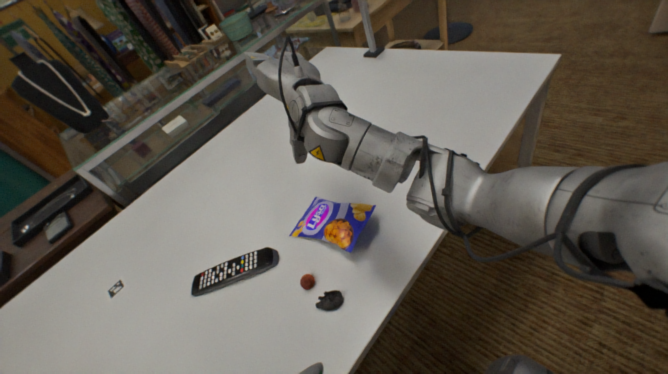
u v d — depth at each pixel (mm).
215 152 982
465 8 2884
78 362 588
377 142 292
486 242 1267
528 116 859
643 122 1404
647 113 1429
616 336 930
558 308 1028
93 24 3040
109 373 547
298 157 437
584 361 915
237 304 556
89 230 972
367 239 557
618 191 157
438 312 1145
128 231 840
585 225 166
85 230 964
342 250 559
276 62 397
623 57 1734
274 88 376
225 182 843
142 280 685
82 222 938
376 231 562
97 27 3053
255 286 570
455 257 1268
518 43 2186
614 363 891
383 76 951
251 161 872
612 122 1461
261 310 530
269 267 579
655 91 1499
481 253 1243
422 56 955
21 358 646
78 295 725
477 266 1213
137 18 2201
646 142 1331
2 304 874
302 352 458
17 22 2869
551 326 1000
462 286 1180
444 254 1293
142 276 694
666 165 147
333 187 682
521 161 989
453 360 1027
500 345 1012
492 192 239
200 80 1042
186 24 2487
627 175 160
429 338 1096
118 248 801
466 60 854
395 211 579
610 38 1884
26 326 712
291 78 365
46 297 761
